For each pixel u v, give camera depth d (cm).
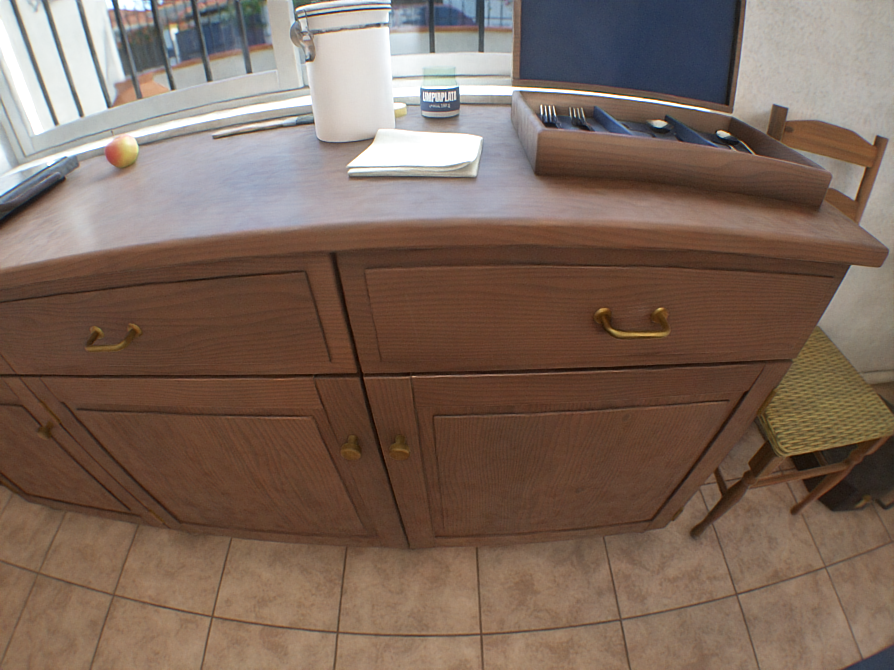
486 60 77.9
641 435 61.2
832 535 92.7
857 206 73.7
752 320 45.0
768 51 60.6
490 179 40.9
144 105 73.4
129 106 72.7
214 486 69.8
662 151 39.4
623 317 44.1
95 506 83.2
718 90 57.3
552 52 56.0
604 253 39.0
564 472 67.5
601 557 96.7
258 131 63.1
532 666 77.9
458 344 46.1
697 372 51.6
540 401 54.0
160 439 59.2
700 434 62.4
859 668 64.2
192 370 48.1
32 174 50.1
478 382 51.0
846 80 61.7
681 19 51.4
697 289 41.7
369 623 85.0
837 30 54.9
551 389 52.4
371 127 52.5
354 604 88.2
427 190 38.8
